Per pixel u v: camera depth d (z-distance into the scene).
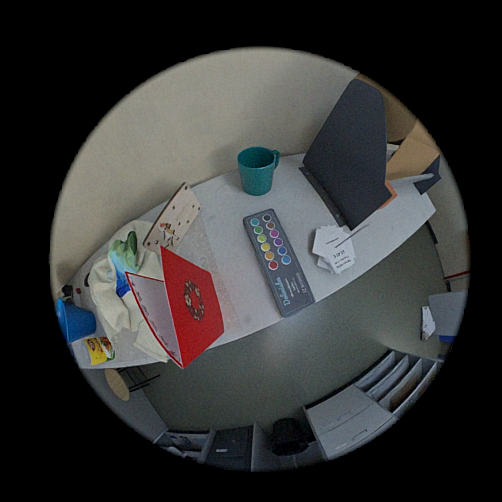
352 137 0.189
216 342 0.275
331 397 0.840
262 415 0.892
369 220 0.344
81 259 0.306
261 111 0.241
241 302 0.296
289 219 0.340
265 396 0.953
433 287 1.139
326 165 0.304
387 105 0.102
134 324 0.269
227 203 0.352
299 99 0.222
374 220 0.344
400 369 0.664
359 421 0.439
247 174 0.283
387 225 0.342
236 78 0.143
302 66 0.126
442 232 1.088
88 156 0.113
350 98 0.128
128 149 0.177
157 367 0.990
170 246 0.297
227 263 0.315
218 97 0.176
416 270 1.205
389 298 1.142
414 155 0.177
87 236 0.267
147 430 0.508
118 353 0.249
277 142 0.351
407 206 0.366
